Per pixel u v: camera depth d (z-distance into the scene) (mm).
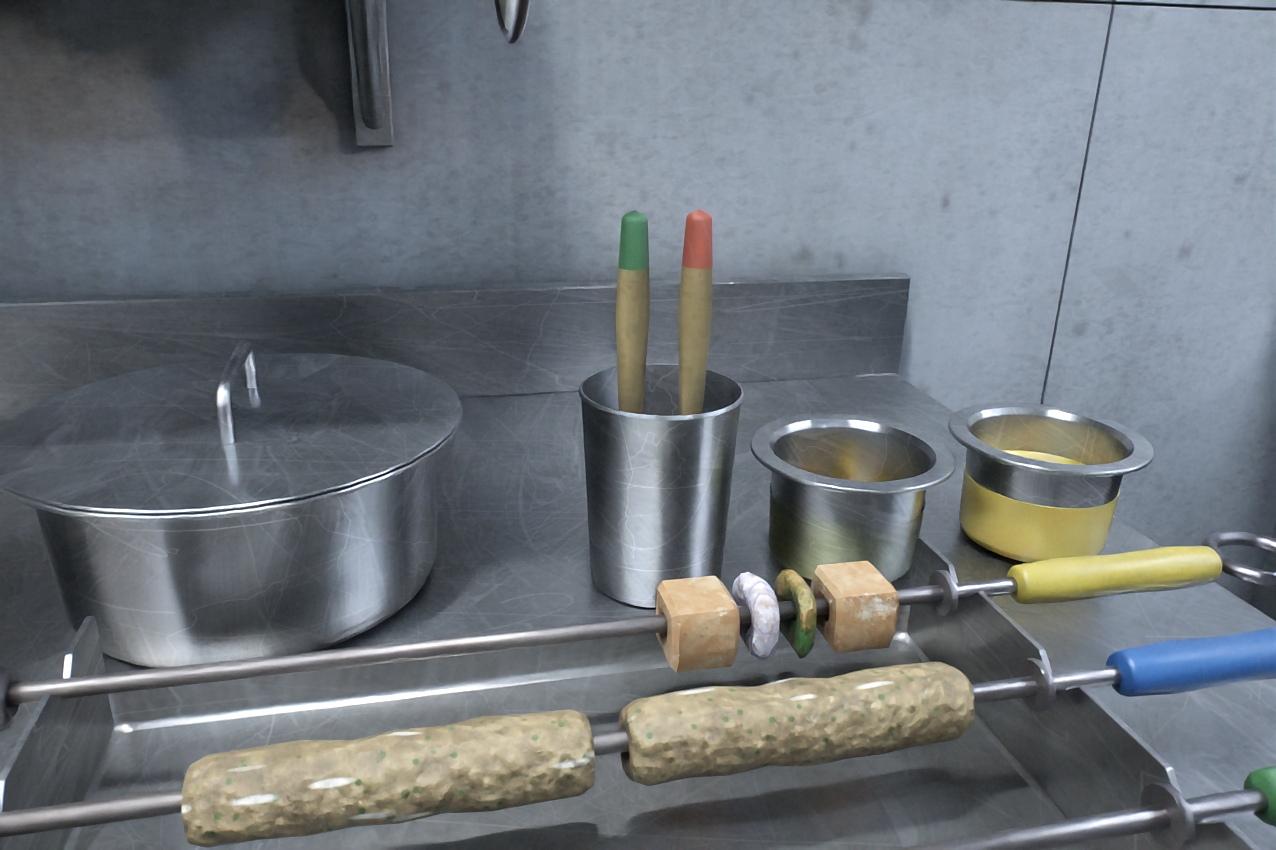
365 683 466
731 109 876
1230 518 1188
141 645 476
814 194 922
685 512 530
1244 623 553
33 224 781
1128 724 467
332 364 631
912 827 398
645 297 518
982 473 611
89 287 807
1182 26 947
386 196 835
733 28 852
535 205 866
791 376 950
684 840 388
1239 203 1033
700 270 519
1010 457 580
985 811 407
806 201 922
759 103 880
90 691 385
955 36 899
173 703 447
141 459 478
